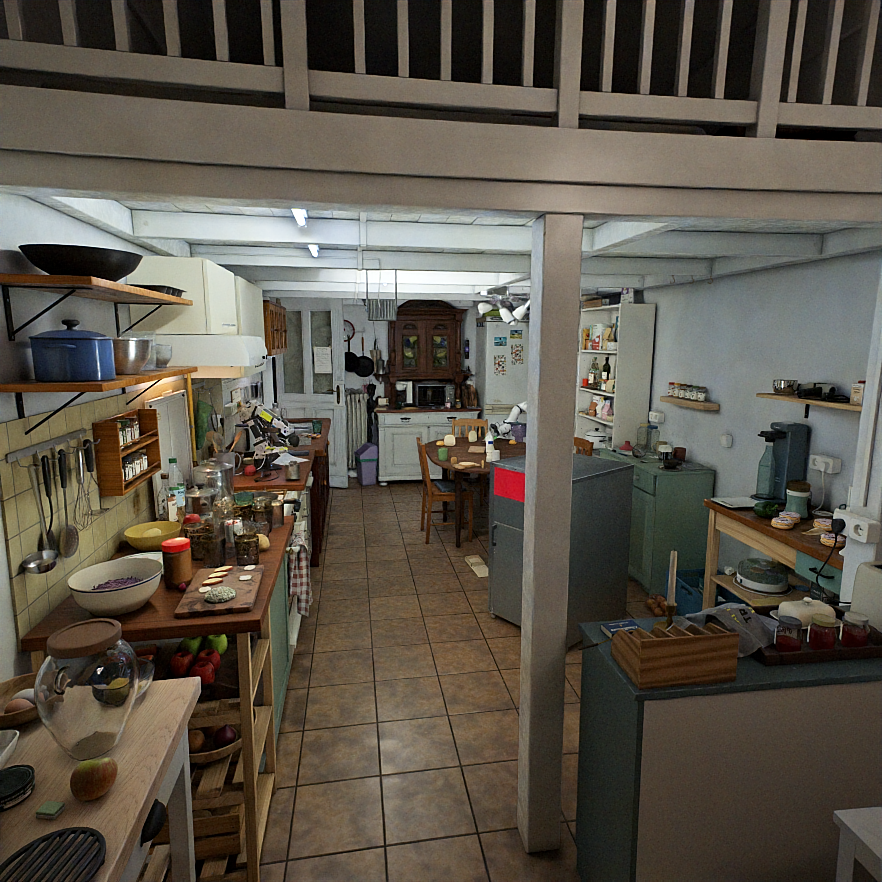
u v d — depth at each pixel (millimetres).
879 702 1655
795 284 3223
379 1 2986
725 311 3811
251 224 2456
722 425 3864
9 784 1138
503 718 2744
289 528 2578
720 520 3160
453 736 2623
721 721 1583
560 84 1639
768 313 3428
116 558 2230
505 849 2058
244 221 2450
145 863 1501
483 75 1618
